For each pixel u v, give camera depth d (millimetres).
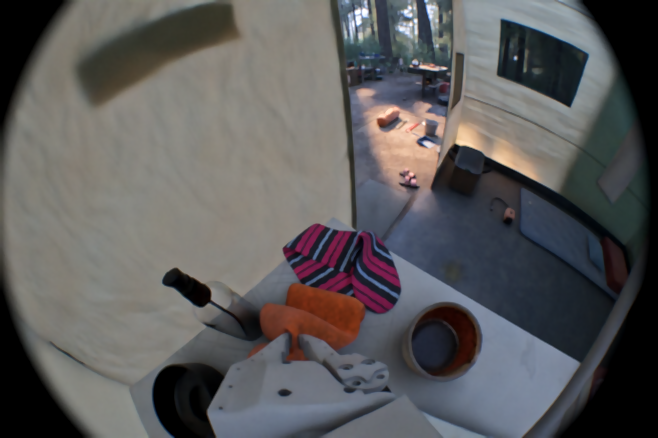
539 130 967
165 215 207
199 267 276
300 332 128
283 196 354
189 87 165
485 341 141
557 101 646
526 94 882
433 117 2776
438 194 1503
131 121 130
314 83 290
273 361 62
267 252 391
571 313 445
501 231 1110
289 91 263
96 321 133
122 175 143
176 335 270
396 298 209
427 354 147
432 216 1352
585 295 434
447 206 1393
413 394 126
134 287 191
